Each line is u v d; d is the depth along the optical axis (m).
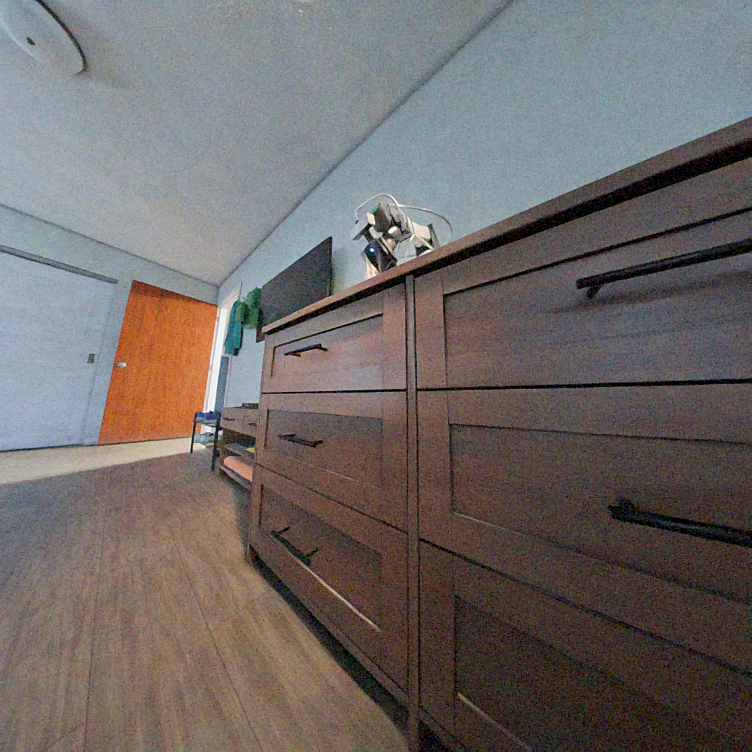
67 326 2.026
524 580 0.234
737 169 0.174
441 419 0.323
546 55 0.699
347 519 0.412
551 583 0.219
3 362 1.715
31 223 1.833
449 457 0.308
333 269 1.337
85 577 0.547
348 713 0.319
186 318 2.701
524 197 0.694
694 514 0.172
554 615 0.213
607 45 0.590
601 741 0.181
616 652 0.182
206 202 1.773
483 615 0.258
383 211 0.549
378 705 0.329
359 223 0.530
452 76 0.952
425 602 0.298
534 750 0.208
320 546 0.459
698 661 0.154
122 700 0.317
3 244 1.707
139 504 0.957
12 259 1.778
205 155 1.410
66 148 1.323
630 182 0.213
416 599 0.307
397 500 0.350
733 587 0.154
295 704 0.328
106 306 2.260
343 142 1.346
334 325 0.520
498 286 0.304
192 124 1.235
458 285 0.335
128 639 0.408
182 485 1.191
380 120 1.229
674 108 0.489
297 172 1.537
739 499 0.159
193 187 1.637
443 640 0.276
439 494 0.309
